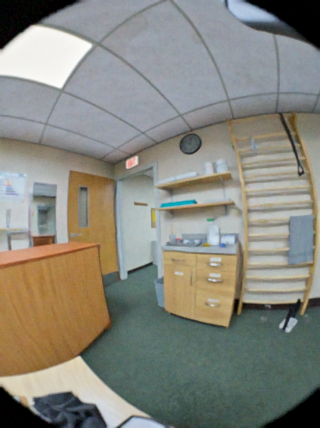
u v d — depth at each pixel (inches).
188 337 38.54
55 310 23.03
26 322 13.84
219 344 31.91
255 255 48.72
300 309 29.93
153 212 145.27
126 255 111.38
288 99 25.69
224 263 40.02
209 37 12.52
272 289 39.88
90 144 69.85
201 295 44.11
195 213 65.53
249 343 27.79
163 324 47.81
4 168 36.74
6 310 10.40
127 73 27.85
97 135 62.47
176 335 40.37
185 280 48.08
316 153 28.73
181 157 69.48
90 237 80.01
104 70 24.48
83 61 17.99
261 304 44.27
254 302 43.55
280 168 41.36
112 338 37.51
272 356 17.60
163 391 15.85
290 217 37.09
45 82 19.16
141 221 129.90
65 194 71.26
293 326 24.77
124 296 72.96
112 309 58.22
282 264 38.35
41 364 10.59
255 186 48.80
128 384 17.74
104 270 86.23
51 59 11.38
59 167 66.81
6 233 38.75
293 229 36.07
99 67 22.65
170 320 50.41
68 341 22.63
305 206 35.32
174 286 50.81
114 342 35.46
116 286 86.43
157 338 39.17
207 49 17.32
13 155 40.20
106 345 33.18
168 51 19.81
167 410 9.16
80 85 27.81
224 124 54.49
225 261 39.87
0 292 10.68
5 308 10.37
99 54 17.40
